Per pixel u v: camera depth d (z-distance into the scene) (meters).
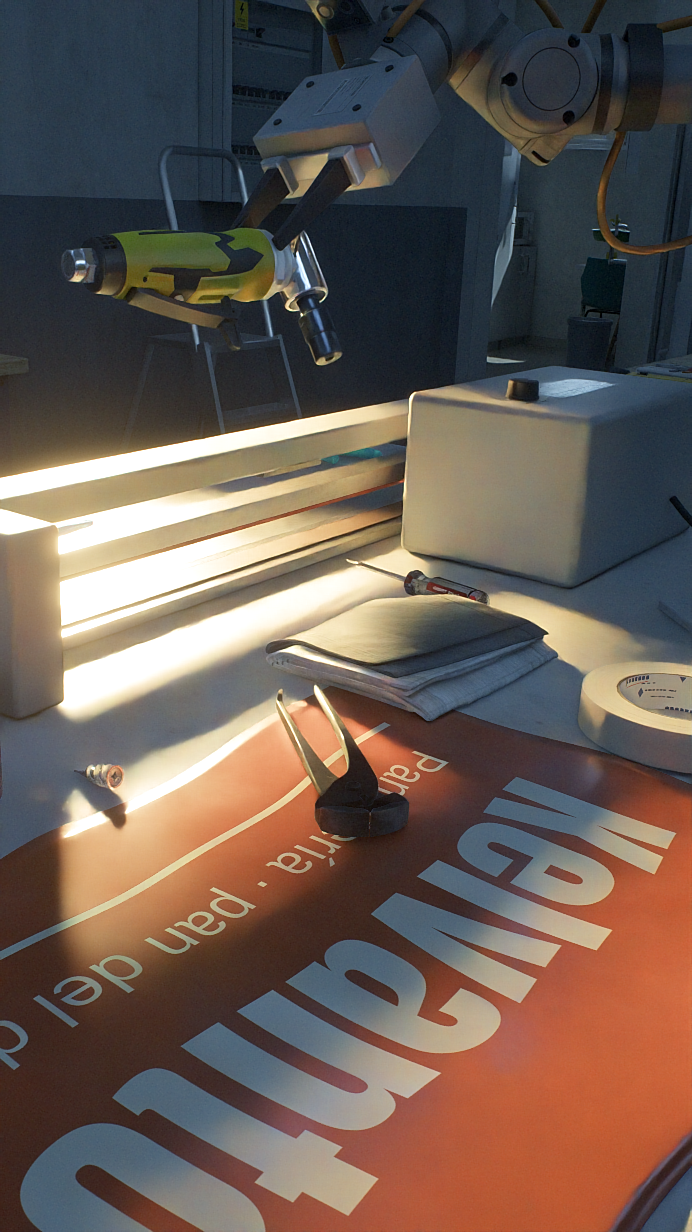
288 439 1.019
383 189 4.740
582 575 1.054
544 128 0.806
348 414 1.138
